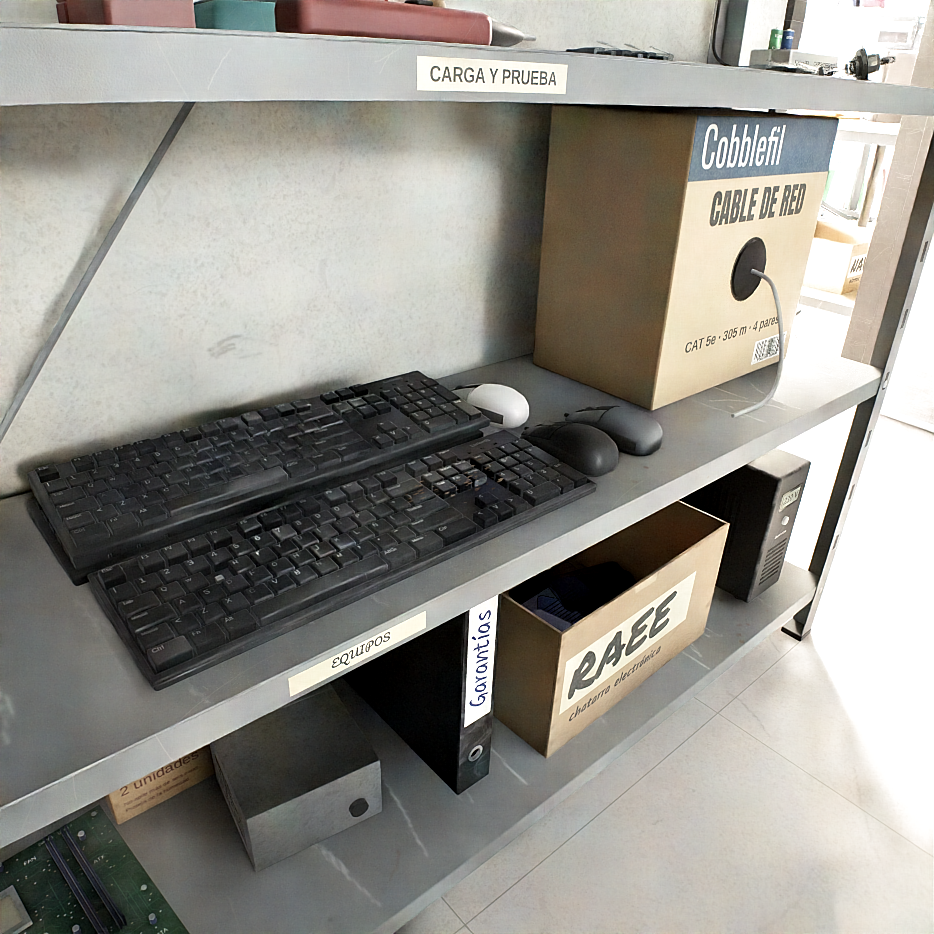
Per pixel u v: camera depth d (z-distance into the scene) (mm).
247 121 733
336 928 714
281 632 529
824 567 1219
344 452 719
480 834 812
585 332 959
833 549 1215
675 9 1064
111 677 489
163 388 782
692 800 996
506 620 883
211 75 329
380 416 796
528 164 995
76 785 425
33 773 418
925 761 1057
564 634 816
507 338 1097
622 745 941
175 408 800
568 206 921
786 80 625
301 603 543
